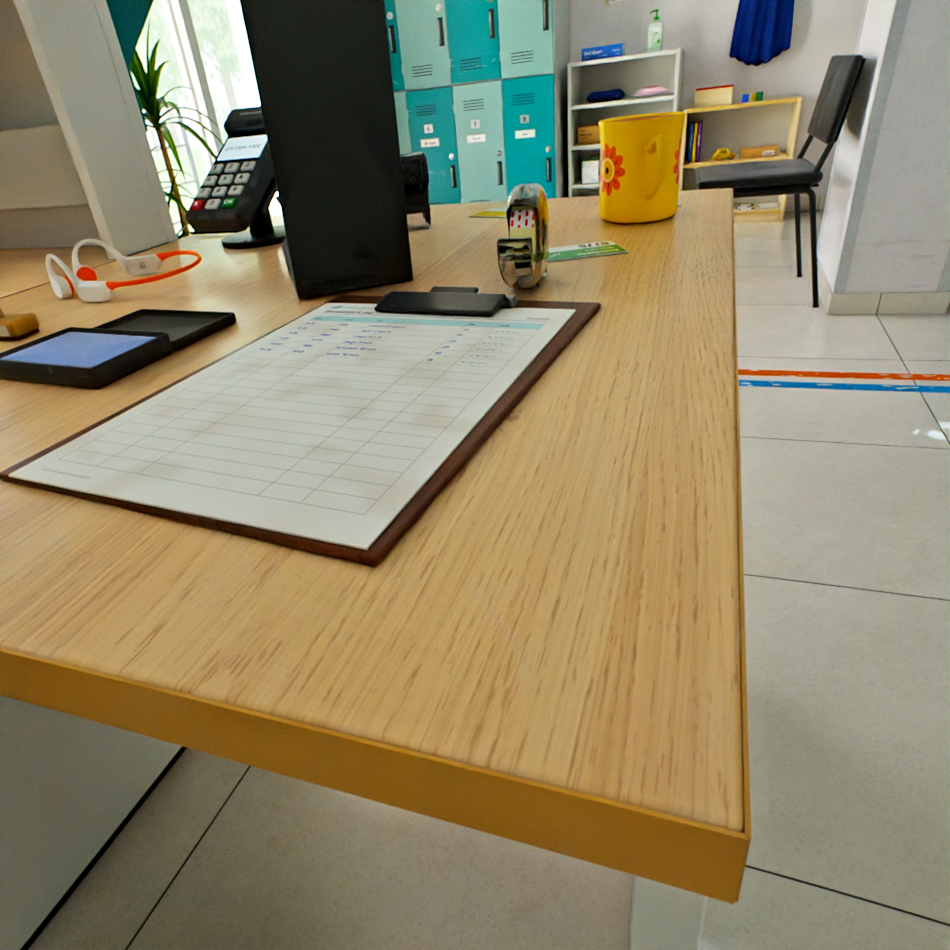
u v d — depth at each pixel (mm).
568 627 208
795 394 1972
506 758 170
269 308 580
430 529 263
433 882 866
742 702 178
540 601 220
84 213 985
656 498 264
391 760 179
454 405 349
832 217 2672
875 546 1346
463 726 180
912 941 762
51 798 860
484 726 179
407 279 606
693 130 3947
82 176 834
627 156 692
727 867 154
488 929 811
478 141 4134
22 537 290
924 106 2139
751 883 826
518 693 188
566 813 165
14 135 917
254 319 554
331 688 197
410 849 907
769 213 3961
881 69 2127
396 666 201
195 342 516
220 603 236
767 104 3688
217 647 217
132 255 895
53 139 899
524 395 364
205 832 961
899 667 1084
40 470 334
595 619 210
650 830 157
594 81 4157
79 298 697
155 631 227
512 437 323
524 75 3882
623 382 365
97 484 314
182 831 966
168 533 280
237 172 817
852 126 2472
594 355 404
